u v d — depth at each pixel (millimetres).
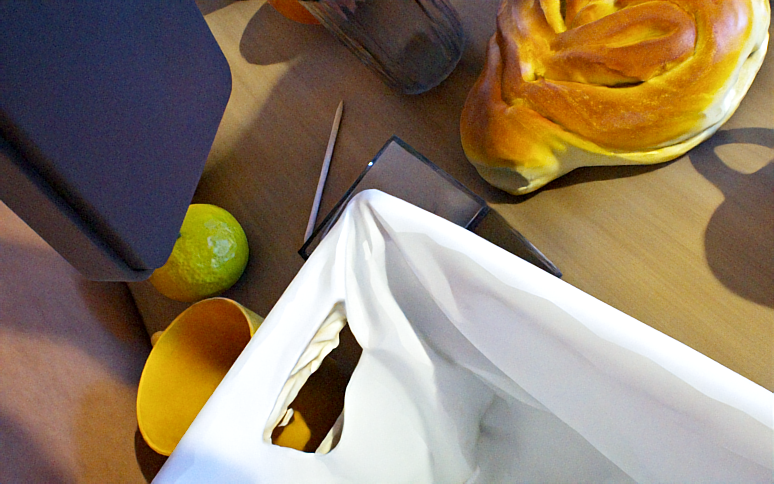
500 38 421
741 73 367
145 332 576
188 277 493
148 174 80
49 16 67
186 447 280
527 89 388
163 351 407
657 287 358
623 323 207
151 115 81
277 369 279
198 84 89
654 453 222
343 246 278
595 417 257
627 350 203
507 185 417
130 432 461
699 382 189
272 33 630
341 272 276
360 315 287
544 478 338
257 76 617
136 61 78
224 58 95
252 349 280
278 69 605
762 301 331
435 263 255
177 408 410
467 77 483
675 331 345
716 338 335
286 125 570
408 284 288
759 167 355
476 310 249
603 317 210
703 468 205
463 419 313
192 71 88
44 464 389
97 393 469
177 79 85
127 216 77
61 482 387
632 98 359
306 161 540
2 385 413
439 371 293
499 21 430
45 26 67
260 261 524
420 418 320
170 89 84
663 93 352
